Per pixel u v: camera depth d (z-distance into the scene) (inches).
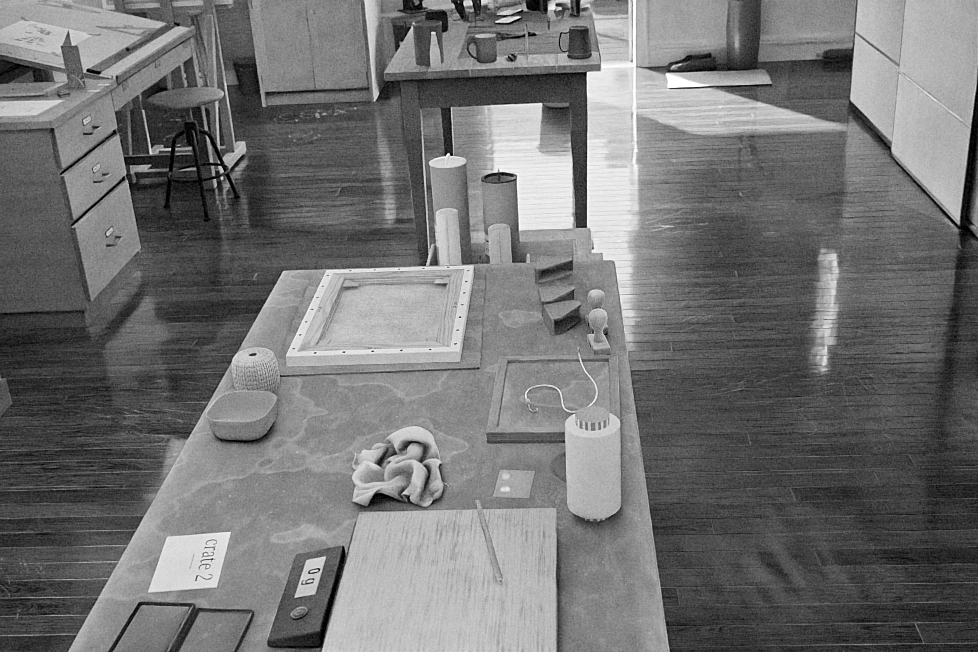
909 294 158.39
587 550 57.99
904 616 97.56
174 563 58.76
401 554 56.10
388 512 59.51
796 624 97.41
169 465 126.86
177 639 52.62
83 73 165.74
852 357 141.96
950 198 184.08
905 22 205.08
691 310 157.37
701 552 107.26
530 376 74.58
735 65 290.54
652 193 204.26
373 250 185.32
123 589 57.07
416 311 86.06
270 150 243.91
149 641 52.49
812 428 126.83
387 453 66.59
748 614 98.86
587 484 58.74
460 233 102.28
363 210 204.09
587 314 84.44
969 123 174.53
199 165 202.01
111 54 183.67
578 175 175.51
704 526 111.02
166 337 158.38
